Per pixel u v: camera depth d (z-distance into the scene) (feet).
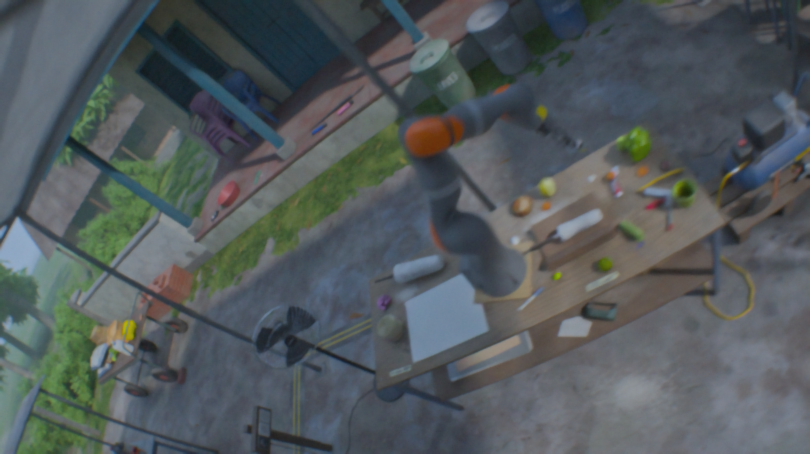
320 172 16.972
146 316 15.324
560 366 7.227
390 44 16.535
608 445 5.896
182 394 14.875
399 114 15.466
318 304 12.572
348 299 11.856
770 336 5.041
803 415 4.000
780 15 7.366
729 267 6.089
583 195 5.866
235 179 19.339
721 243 6.390
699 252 5.810
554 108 10.881
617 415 6.091
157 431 14.685
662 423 5.541
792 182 5.501
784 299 5.138
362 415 9.314
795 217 5.568
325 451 9.175
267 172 17.108
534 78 12.055
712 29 8.687
